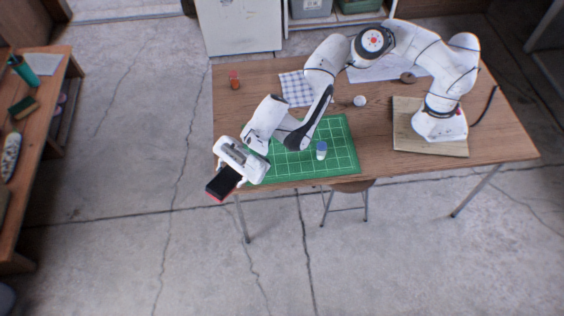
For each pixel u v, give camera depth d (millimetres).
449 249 1957
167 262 1947
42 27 2883
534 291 1832
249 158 1177
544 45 2697
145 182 2218
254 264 1932
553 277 1868
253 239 2008
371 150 1473
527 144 1475
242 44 2697
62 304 1840
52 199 2166
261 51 2775
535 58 2714
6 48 2476
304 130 1177
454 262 1918
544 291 1831
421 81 1677
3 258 1709
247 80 1701
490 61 2734
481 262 1916
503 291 1835
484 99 1610
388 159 1448
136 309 1820
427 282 1865
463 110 1578
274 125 1155
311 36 2928
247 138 1143
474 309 1791
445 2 2906
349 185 1682
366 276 1887
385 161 1443
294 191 2166
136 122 2476
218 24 2530
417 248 1963
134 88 2650
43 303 1844
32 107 2186
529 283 1854
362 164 1438
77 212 2115
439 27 2960
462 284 1857
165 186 2200
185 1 3012
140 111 2529
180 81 2680
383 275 1889
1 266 1813
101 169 2275
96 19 3092
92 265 1945
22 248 2004
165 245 1998
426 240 1987
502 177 2191
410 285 1859
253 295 1846
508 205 2091
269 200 2136
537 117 2436
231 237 2017
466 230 2014
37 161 2016
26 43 2655
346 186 1682
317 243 1989
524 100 2519
